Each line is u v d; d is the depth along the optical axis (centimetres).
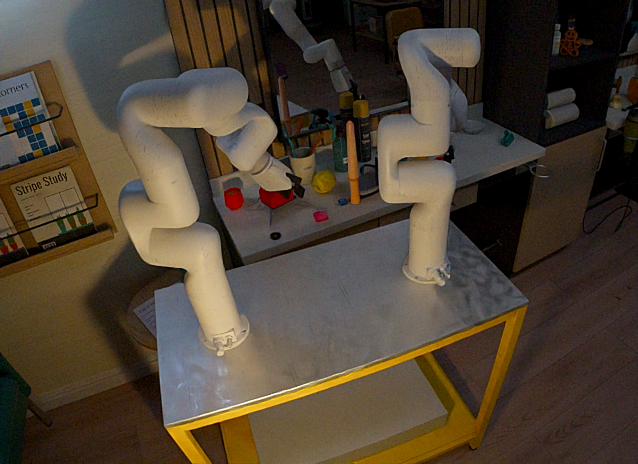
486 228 219.4
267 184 123.3
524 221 191.0
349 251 122.9
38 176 127.7
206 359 96.7
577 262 220.8
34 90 113.7
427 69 84.3
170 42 127.1
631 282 203.3
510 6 153.8
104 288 161.0
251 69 140.4
